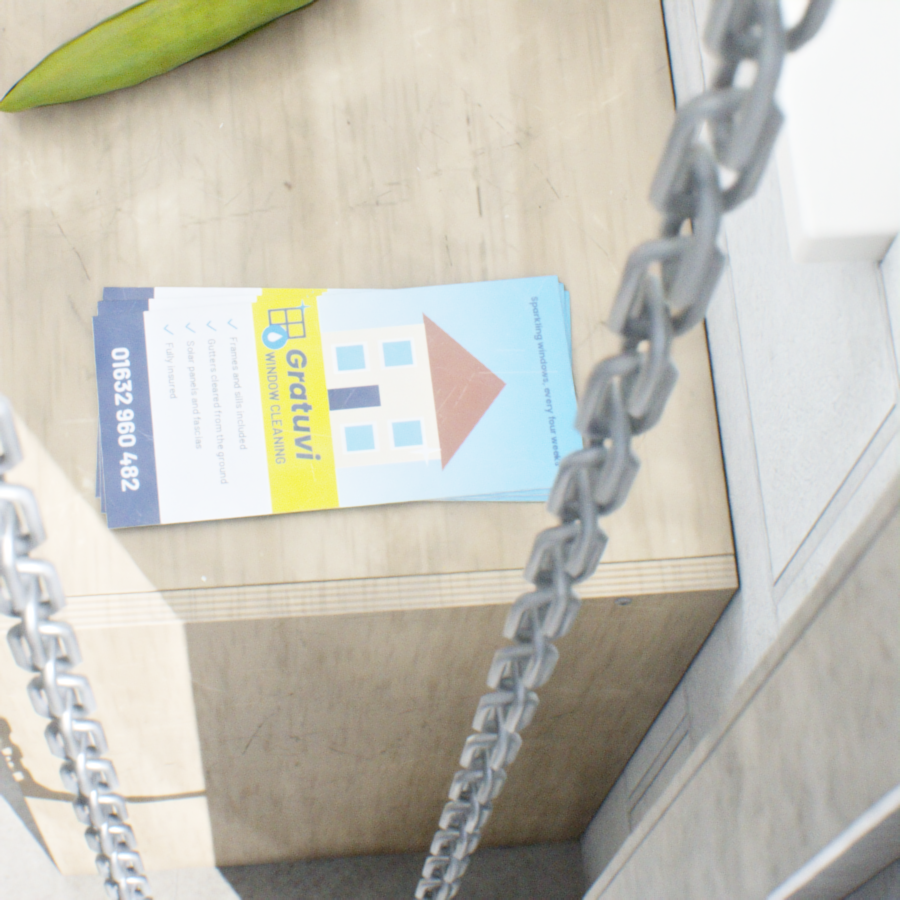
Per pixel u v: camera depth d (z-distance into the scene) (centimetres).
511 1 118.6
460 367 111.0
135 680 115.3
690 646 117.0
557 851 164.8
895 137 81.9
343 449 109.3
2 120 115.4
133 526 107.7
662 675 122.1
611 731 133.3
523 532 108.5
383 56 117.2
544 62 117.4
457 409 110.2
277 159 115.0
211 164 114.8
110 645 109.1
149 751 129.6
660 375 50.2
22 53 116.7
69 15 117.6
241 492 108.4
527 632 72.3
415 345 111.3
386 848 161.8
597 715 129.3
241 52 117.1
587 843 161.5
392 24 117.9
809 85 82.6
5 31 117.1
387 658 114.8
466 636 112.1
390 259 113.3
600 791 149.0
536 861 164.5
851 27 83.5
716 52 38.8
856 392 86.8
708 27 38.2
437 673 118.2
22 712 119.6
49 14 117.6
